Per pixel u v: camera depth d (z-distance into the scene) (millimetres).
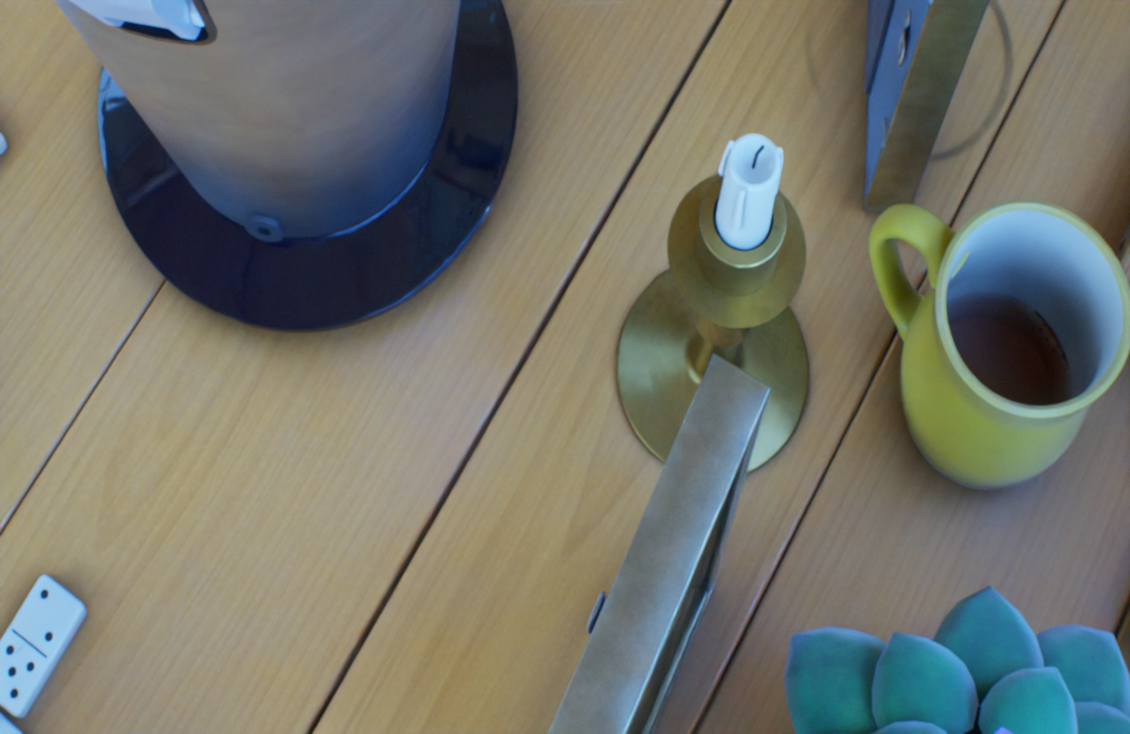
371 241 751
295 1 547
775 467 745
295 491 740
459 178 763
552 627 723
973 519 739
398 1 593
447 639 721
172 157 716
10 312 764
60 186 783
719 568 731
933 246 683
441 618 724
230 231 750
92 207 780
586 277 771
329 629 722
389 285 751
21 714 705
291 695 714
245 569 730
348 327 763
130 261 772
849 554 734
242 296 748
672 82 801
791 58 805
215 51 567
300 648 719
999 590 730
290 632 721
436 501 740
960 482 730
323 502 739
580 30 809
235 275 749
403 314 765
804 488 742
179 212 755
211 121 627
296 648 719
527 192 783
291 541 733
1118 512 740
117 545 732
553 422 750
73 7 573
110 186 767
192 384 754
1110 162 790
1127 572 732
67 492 739
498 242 776
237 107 612
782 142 792
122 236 775
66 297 766
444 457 745
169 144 684
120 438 747
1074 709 582
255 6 541
